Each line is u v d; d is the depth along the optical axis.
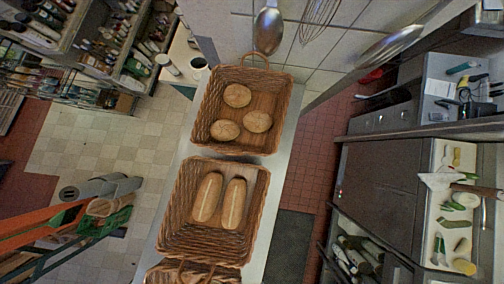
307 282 1.407
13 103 1.575
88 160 1.572
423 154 0.728
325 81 0.363
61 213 1.057
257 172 0.336
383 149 0.960
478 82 0.902
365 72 0.303
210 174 0.305
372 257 1.175
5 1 0.718
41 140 1.604
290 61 0.304
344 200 1.193
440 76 0.908
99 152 1.584
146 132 1.614
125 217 1.434
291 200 1.511
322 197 1.515
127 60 1.332
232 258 0.252
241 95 0.309
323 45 0.248
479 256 0.606
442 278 0.612
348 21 0.199
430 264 0.620
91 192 1.220
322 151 1.580
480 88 0.891
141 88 1.471
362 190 1.042
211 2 0.201
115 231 1.470
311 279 1.410
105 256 1.442
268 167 0.344
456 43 1.123
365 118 1.360
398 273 0.706
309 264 1.428
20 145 1.587
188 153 0.349
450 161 0.679
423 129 0.756
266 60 0.257
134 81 1.375
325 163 1.563
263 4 0.193
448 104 0.883
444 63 0.920
